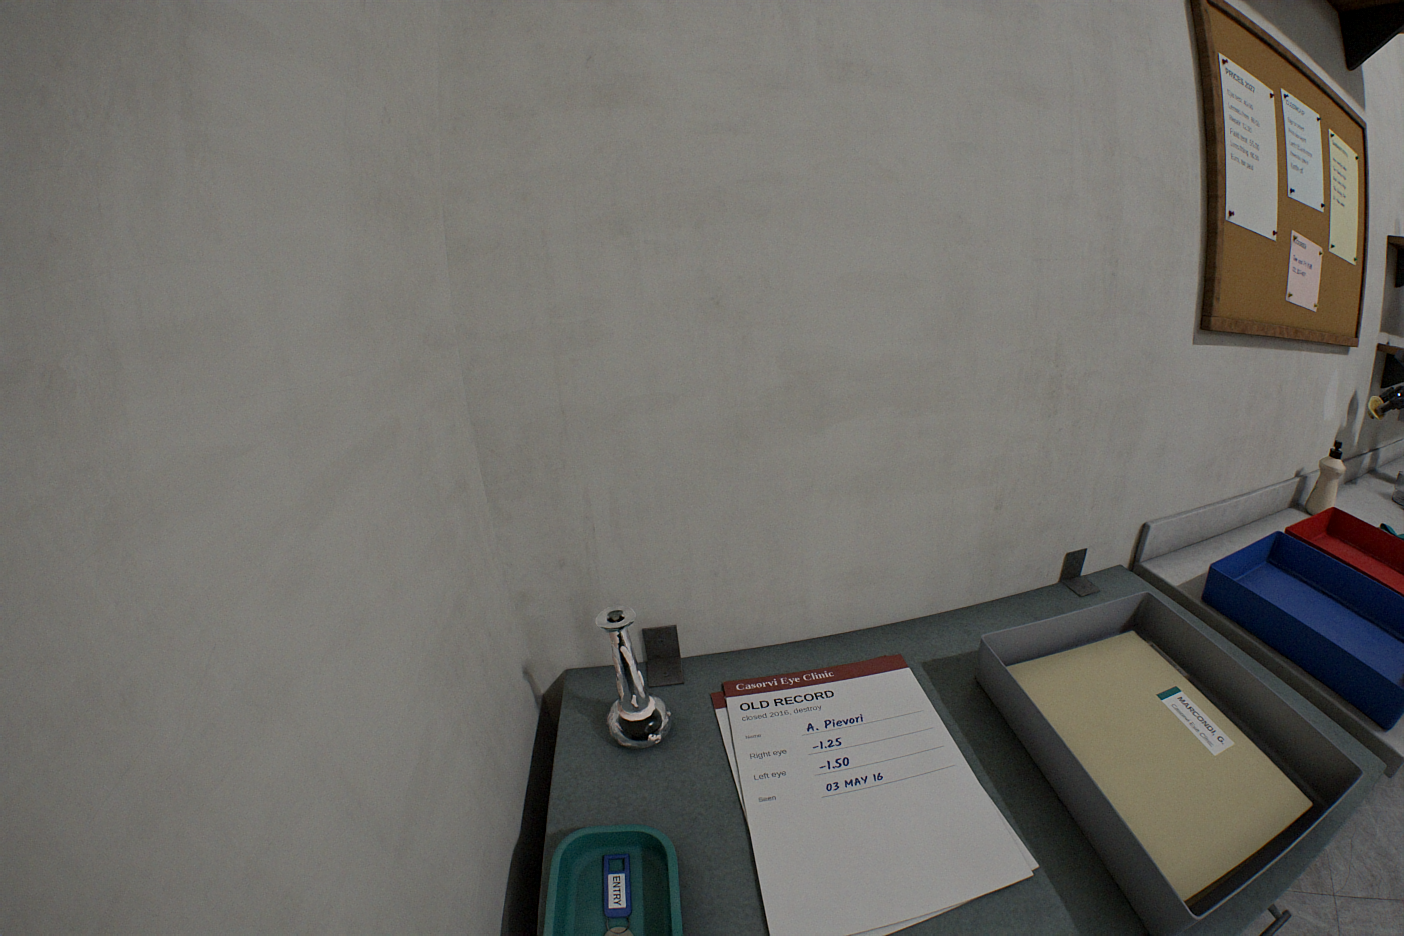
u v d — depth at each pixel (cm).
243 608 14.9
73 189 6.4
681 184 42.3
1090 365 55.7
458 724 33.3
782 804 38.6
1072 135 45.5
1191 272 54.1
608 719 46.2
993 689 47.1
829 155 43.3
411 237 33.2
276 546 17.7
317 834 15.1
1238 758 30.9
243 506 15.8
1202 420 63.2
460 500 41.7
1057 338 53.7
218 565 13.8
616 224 42.5
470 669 38.0
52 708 5.4
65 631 6.5
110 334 9.0
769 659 57.8
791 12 37.8
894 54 40.4
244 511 15.8
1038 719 38.8
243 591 15.0
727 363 48.5
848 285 47.8
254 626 15.3
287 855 12.8
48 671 5.6
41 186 5.2
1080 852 29.4
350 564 23.7
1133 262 52.1
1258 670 41.4
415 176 32.9
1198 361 59.3
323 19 17.2
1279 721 30.8
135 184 8.9
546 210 41.0
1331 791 22.6
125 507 9.6
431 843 24.3
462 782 31.3
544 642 55.4
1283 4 39.9
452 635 35.9
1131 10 40.2
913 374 52.1
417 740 26.8
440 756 29.2
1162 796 30.5
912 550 59.6
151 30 7.2
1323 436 75.2
